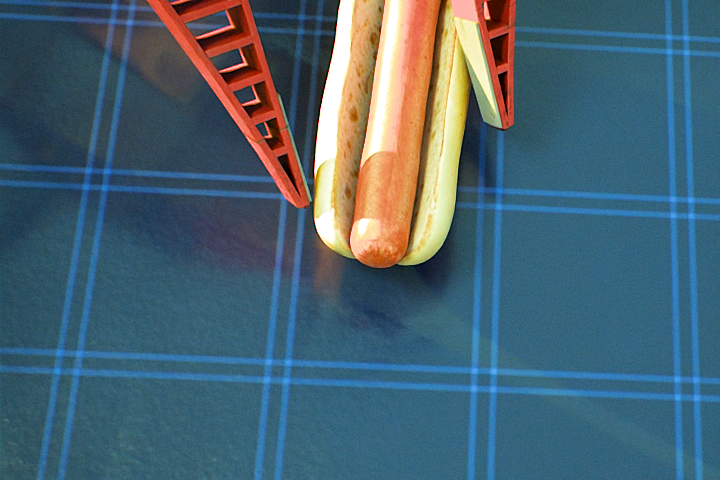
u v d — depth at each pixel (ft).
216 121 1.737
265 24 1.796
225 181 1.706
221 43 1.499
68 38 1.770
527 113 1.769
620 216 1.721
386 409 1.607
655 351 1.655
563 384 1.632
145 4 1.796
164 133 1.726
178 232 1.676
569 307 1.670
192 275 1.656
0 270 1.643
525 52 1.804
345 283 1.664
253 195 1.701
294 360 1.623
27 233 1.663
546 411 1.618
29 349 1.608
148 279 1.650
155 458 1.568
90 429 1.576
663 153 1.759
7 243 1.657
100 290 1.641
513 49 1.633
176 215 1.684
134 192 1.693
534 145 1.752
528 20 1.823
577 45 1.813
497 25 1.631
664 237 1.714
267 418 1.594
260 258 1.670
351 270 1.671
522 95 1.779
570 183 1.735
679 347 1.659
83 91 1.742
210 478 1.563
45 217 1.673
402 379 1.622
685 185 1.744
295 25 1.798
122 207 1.684
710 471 1.603
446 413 1.609
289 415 1.597
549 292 1.676
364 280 1.667
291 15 1.804
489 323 1.656
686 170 1.752
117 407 1.588
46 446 1.565
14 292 1.633
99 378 1.600
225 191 1.701
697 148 1.765
